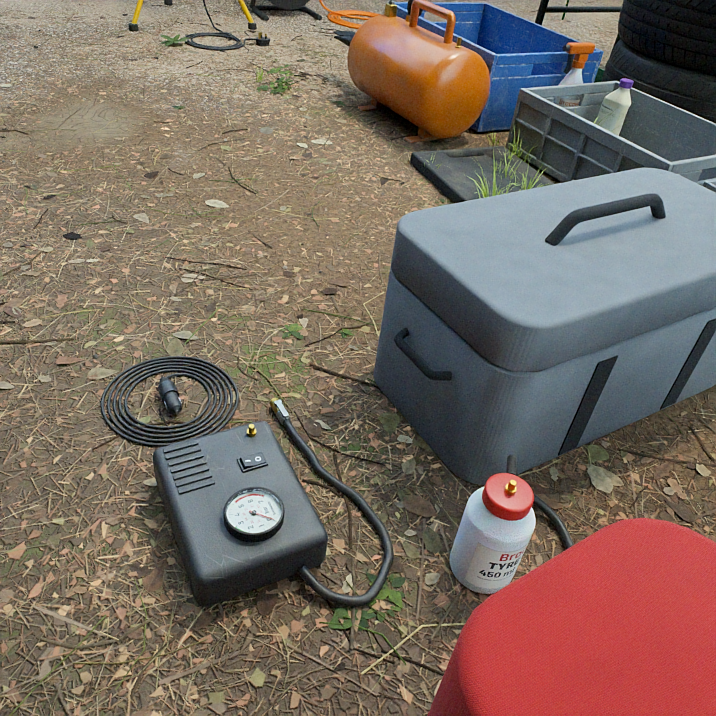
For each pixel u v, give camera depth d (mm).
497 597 301
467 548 717
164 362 999
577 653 283
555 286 769
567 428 882
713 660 286
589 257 832
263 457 789
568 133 1629
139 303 1108
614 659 282
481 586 733
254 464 778
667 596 309
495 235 853
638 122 1835
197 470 764
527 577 311
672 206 981
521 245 839
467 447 840
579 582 310
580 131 1586
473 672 272
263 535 696
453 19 1661
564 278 785
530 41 2163
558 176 1680
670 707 268
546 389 784
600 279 792
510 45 2249
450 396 838
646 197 899
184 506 726
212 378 978
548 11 2323
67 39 2225
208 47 2304
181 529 708
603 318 752
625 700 269
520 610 296
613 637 290
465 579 740
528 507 673
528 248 834
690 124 1703
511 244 838
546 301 741
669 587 313
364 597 717
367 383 1006
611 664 280
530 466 894
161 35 2314
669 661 284
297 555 709
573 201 960
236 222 1358
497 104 1871
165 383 930
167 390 920
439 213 886
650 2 1877
